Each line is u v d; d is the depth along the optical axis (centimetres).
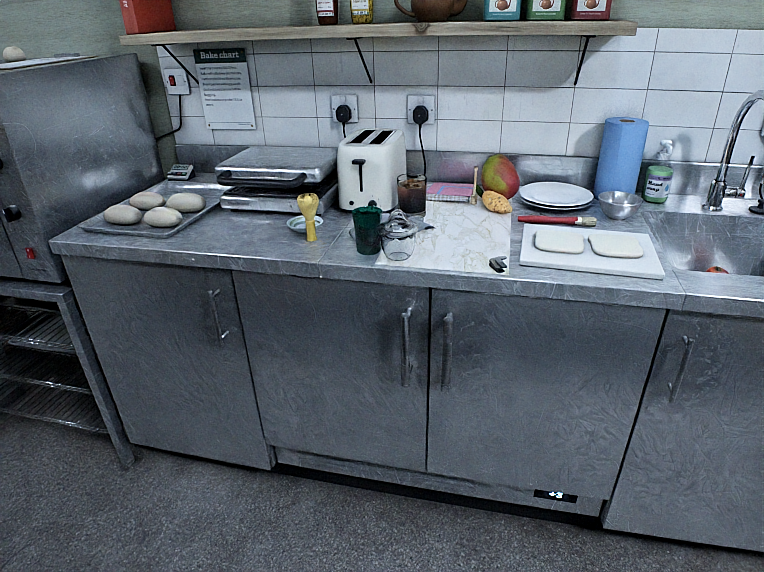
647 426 119.1
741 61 131.1
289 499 165.7
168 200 146.7
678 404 114.2
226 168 139.4
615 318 106.6
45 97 133.5
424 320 118.3
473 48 145.7
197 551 149.6
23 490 169.8
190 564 146.0
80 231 138.1
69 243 131.8
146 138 174.7
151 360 149.1
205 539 153.2
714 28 129.9
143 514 161.3
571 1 135.0
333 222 137.7
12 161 127.2
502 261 110.1
